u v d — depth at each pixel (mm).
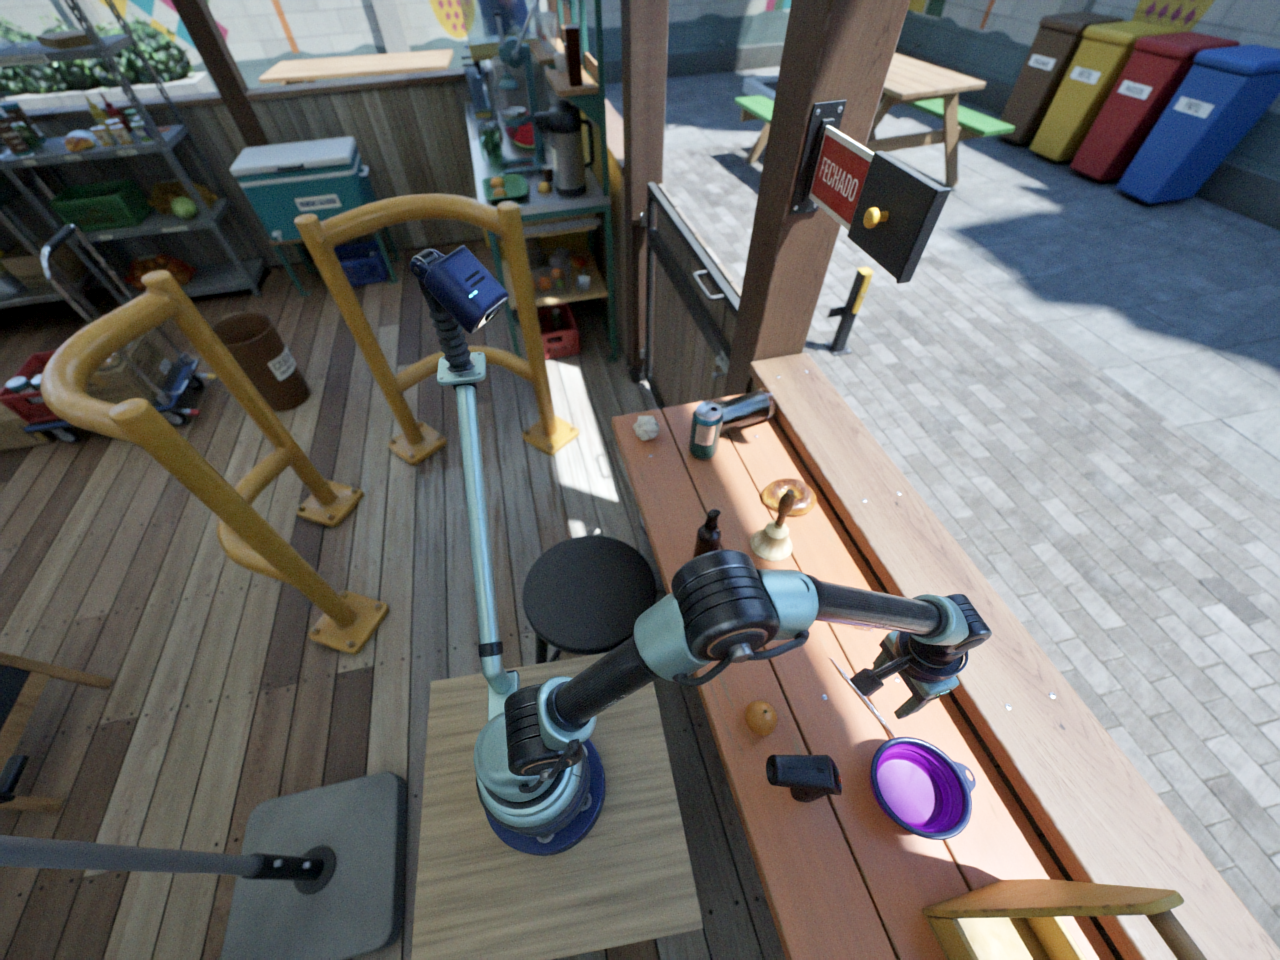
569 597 1155
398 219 1863
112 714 1775
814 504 999
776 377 1199
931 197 670
